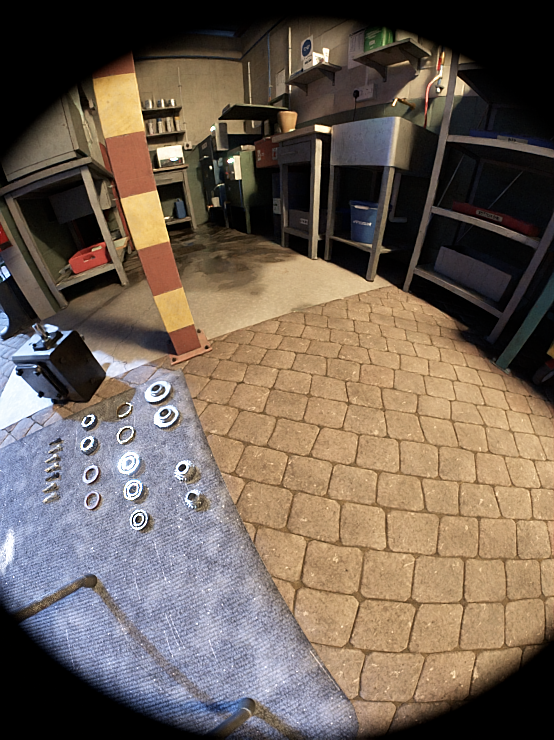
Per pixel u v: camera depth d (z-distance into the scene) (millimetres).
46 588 287
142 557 380
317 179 1224
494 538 389
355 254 1753
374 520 454
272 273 1419
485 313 1129
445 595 327
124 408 662
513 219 659
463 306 1169
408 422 633
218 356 843
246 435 612
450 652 249
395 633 292
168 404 677
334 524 452
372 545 417
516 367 801
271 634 300
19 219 790
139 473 517
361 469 542
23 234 854
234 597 345
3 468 468
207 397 705
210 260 1682
